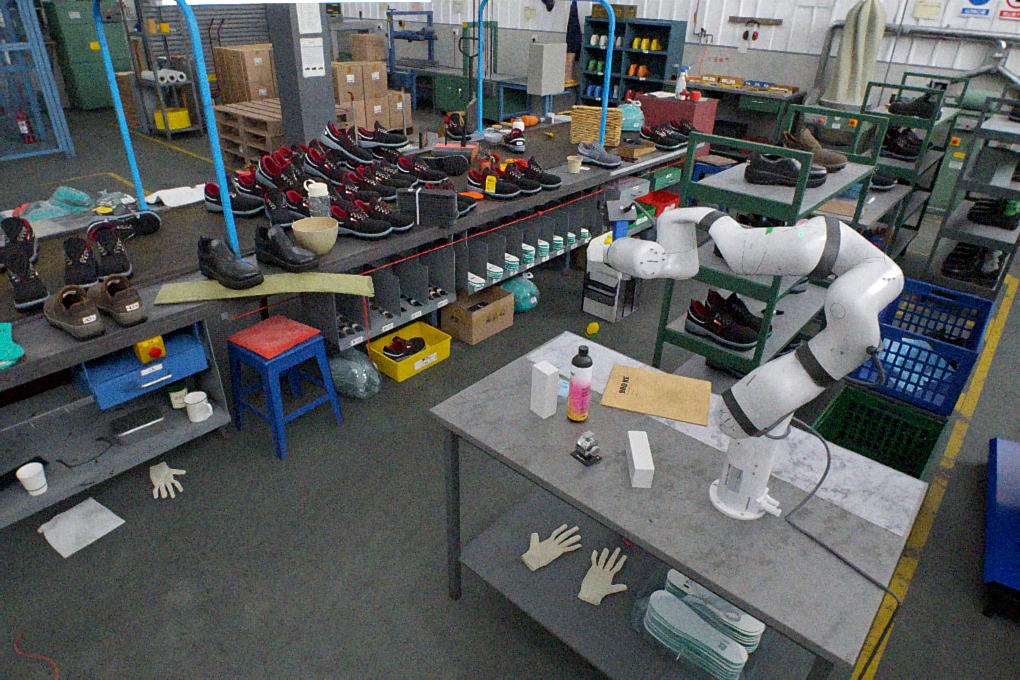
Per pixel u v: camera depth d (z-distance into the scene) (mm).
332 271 2502
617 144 4362
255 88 8047
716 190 2162
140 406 2378
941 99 3495
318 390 3001
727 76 7005
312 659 1801
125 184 5957
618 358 1875
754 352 2280
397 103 7700
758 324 2476
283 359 2434
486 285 3291
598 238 3648
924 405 2439
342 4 11048
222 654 1804
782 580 1176
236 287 2189
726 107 7193
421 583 2046
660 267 1221
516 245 3441
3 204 5390
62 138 6694
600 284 3582
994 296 3658
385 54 10752
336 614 1935
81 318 1859
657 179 4295
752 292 2206
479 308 3594
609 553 1931
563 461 1466
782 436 1215
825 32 6255
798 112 6617
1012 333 3668
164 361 2110
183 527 2226
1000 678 1769
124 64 9430
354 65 7125
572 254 4590
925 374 2399
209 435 2684
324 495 2388
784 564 1210
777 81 6719
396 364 3019
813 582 1172
